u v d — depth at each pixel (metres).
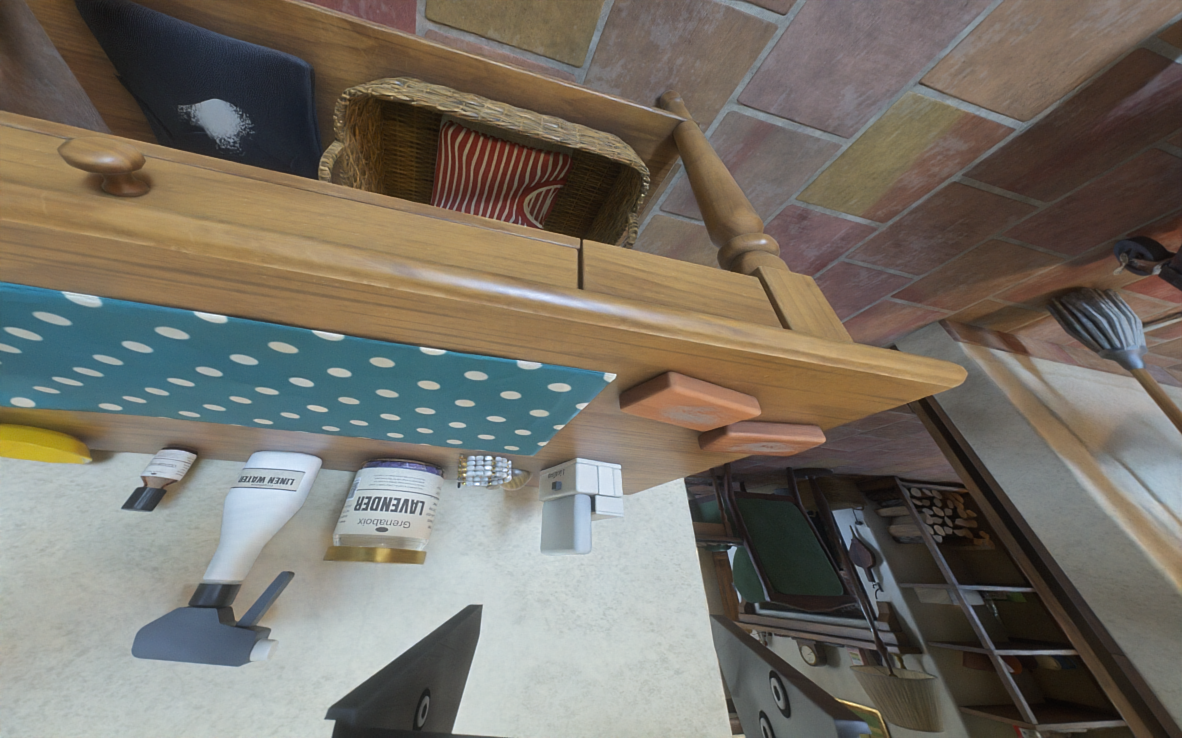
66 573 0.377
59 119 0.765
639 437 0.327
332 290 0.168
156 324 0.193
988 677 2.461
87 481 0.427
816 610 2.122
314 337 0.199
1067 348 1.323
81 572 0.380
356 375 0.238
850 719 0.061
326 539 0.448
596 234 0.700
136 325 0.195
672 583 0.514
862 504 2.880
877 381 0.225
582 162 0.616
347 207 0.229
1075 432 1.009
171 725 0.334
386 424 0.316
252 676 0.365
